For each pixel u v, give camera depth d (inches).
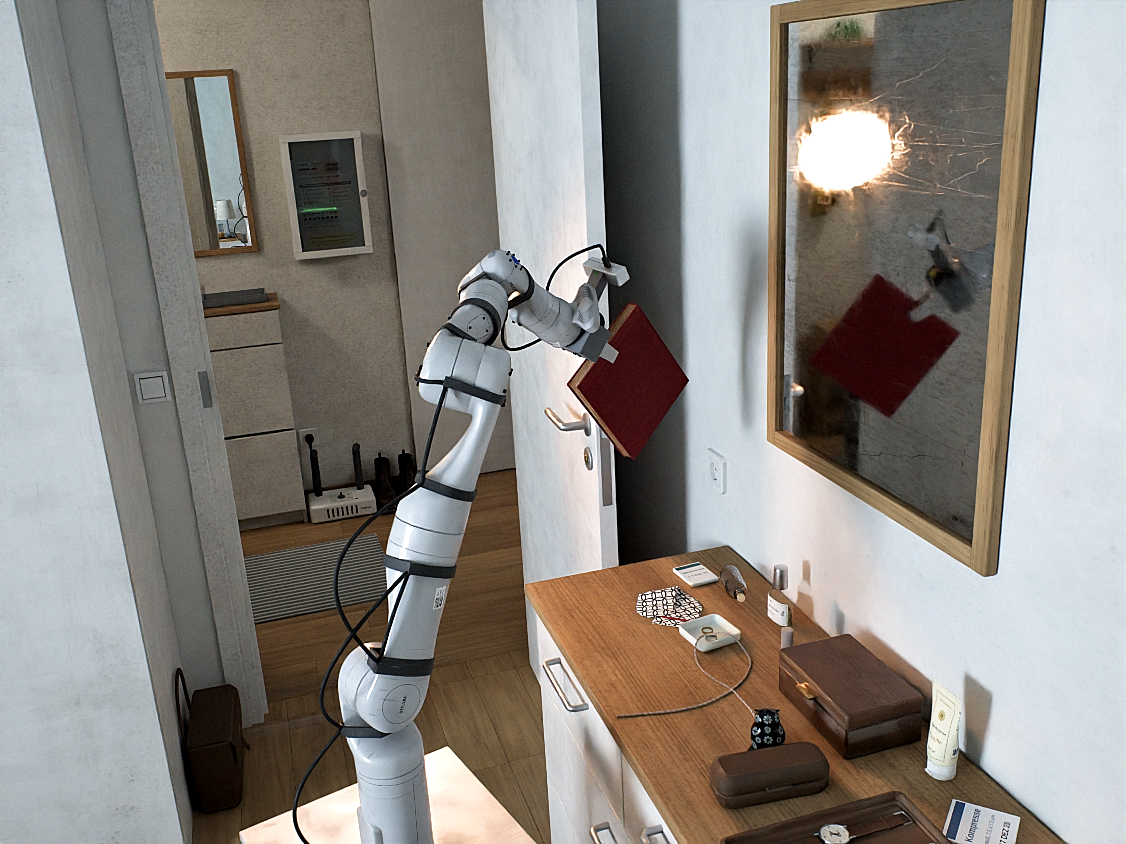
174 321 104.44
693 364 88.11
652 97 88.42
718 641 70.59
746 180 74.35
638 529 107.89
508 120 100.86
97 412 83.48
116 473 88.29
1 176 76.59
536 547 115.12
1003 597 53.86
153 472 108.44
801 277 67.97
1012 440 51.52
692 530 93.64
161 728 92.92
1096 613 47.76
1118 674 46.99
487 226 179.79
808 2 61.87
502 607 143.53
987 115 49.29
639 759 59.87
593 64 76.69
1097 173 44.11
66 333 80.94
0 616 85.48
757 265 74.58
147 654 90.98
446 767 64.70
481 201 178.25
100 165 98.86
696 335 86.65
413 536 50.94
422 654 51.97
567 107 80.71
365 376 181.51
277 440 169.22
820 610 72.87
